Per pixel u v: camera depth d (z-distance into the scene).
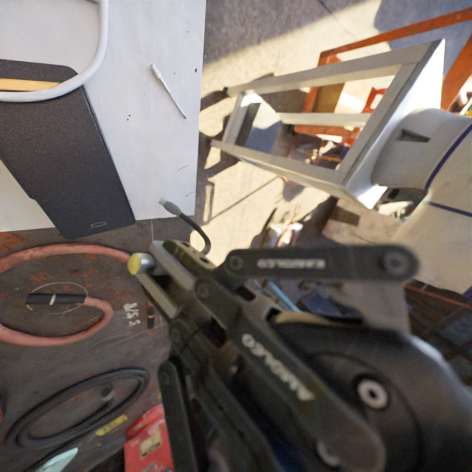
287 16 0.914
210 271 0.076
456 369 5.194
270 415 0.055
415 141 0.392
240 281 0.069
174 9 0.150
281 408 0.053
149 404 0.587
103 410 0.428
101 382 0.362
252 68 0.958
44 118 0.134
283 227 1.797
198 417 0.071
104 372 0.367
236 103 0.831
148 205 0.229
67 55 0.134
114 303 0.285
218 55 0.848
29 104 0.127
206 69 0.853
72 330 0.270
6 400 0.275
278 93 1.114
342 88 0.959
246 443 0.051
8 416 0.294
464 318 4.916
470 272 0.335
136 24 0.144
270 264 0.060
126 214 0.203
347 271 0.050
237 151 0.793
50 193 0.159
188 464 0.063
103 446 0.571
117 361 0.371
